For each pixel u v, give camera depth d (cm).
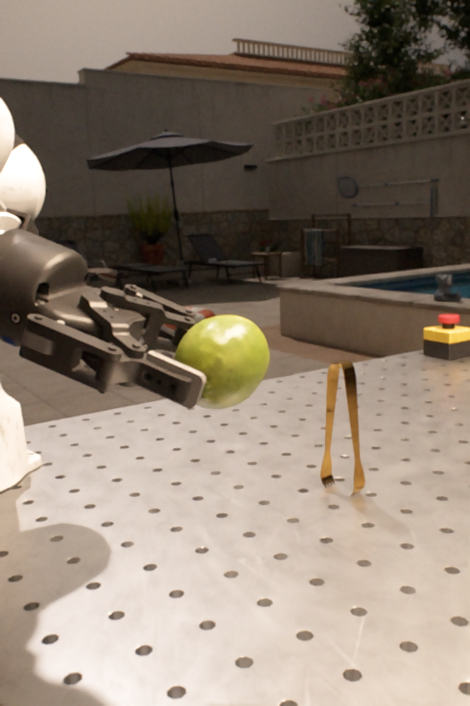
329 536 61.4
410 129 1046.7
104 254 1333.8
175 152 1202.2
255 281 1163.6
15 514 68.6
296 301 624.5
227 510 67.6
